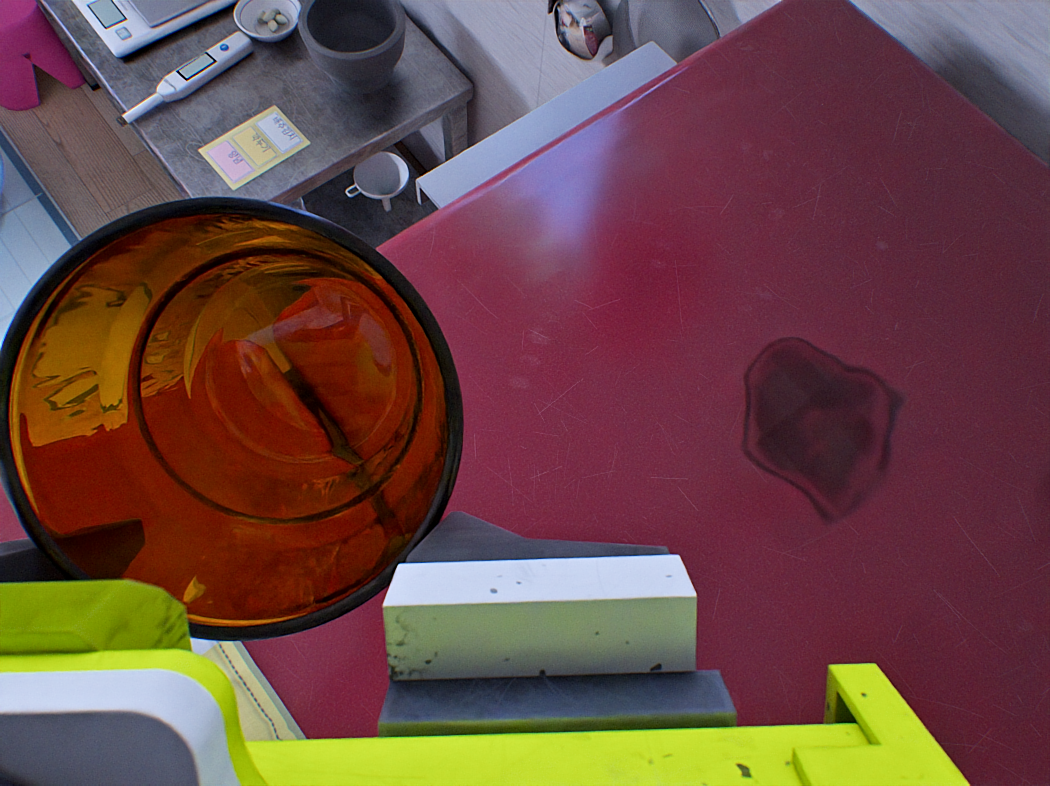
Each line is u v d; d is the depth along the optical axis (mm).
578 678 90
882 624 358
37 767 56
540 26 929
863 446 392
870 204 450
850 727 81
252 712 328
